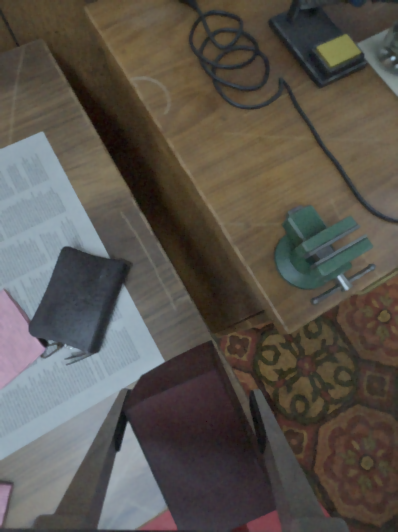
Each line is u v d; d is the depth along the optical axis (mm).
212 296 705
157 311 357
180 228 656
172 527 938
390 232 382
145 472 318
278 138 408
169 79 424
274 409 1041
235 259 384
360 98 428
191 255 692
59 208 383
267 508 151
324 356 1089
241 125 410
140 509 310
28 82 426
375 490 994
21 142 403
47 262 366
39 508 307
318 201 388
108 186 393
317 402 1051
